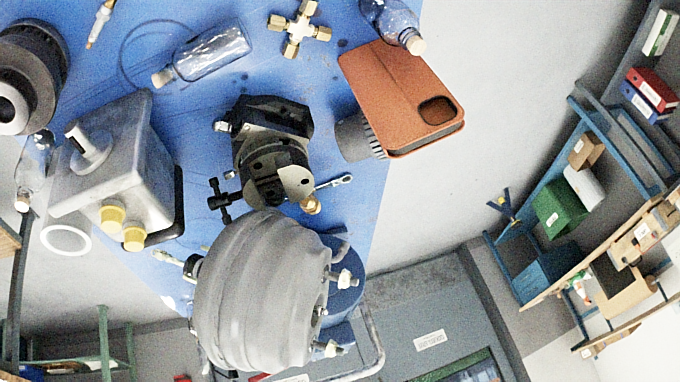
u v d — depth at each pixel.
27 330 2.173
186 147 0.401
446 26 1.261
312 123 0.397
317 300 0.427
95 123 0.292
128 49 0.278
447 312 3.003
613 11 1.378
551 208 2.368
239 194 0.373
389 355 2.759
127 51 0.279
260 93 0.377
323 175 0.531
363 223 0.691
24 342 2.233
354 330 2.888
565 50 1.547
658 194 1.421
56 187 0.249
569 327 2.746
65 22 0.226
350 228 0.691
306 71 0.374
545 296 2.475
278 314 0.331
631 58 1.405
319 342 0.403
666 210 1.411
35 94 0.212
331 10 0.322
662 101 1.317
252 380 0.808
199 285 0.335
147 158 0.305
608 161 2.189
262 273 0.339
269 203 0.419
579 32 1.459
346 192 0.586
